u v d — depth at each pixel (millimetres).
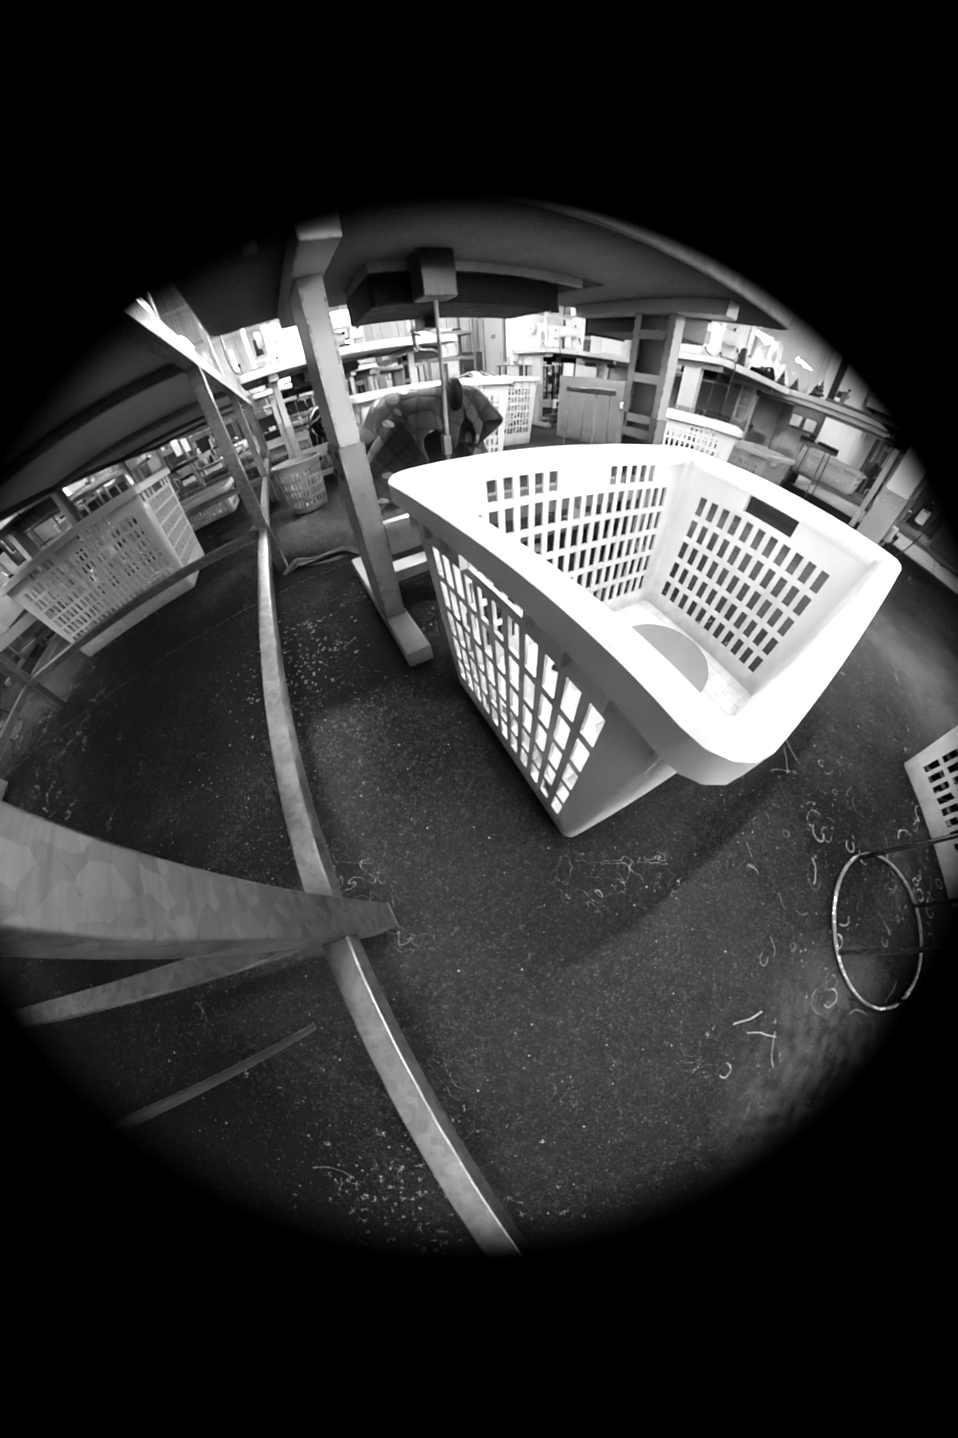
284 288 206
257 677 727
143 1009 325
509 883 446
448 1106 275
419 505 278
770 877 382
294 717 646
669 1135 209
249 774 580
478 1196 123
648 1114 234
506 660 349
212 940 113
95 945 63
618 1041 302
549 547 921
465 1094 284
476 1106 273
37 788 610
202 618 938
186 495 1958
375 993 242
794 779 462
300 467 1166
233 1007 348
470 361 5681
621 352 2147
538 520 769
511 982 369
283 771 369
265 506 1030
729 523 459
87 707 785
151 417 791
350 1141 243
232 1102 260
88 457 771
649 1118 230
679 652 617
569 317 1498
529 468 387
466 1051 319
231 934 127
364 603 836
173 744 642
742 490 401
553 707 295
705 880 404
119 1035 290
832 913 317
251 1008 350
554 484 607
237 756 606
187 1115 234
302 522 1293
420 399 661
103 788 590
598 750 250
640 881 422
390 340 990
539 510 647
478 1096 281
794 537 358
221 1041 315
